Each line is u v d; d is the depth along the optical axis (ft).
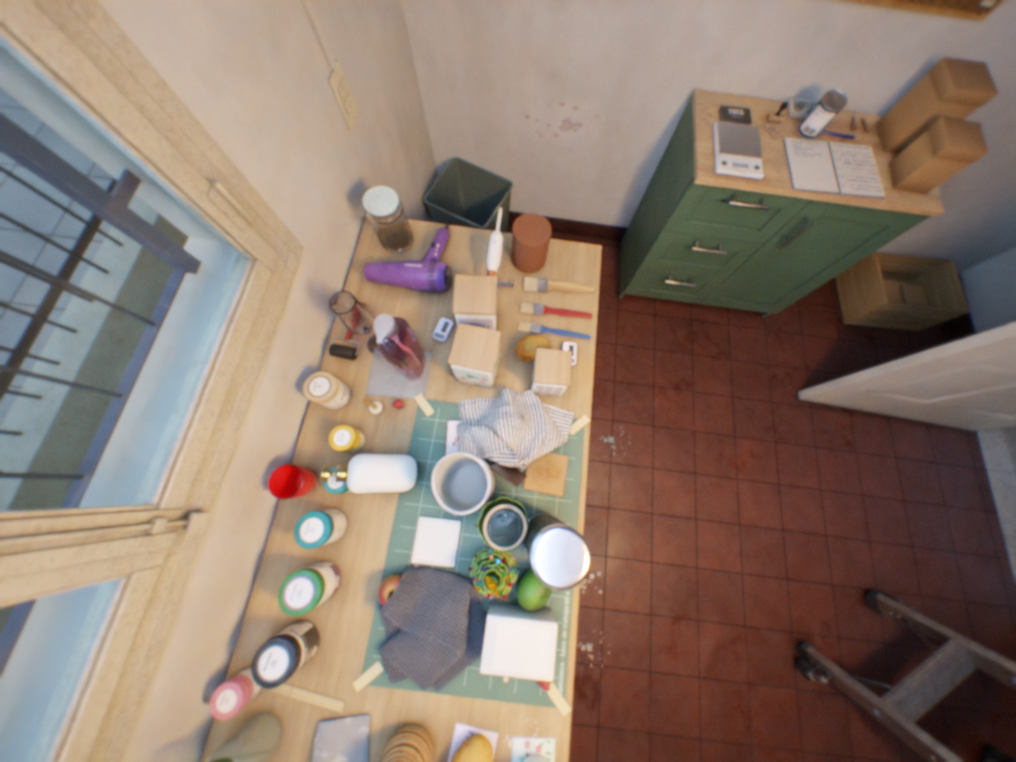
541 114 4.539
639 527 5.113
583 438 2.859
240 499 2.293
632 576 4.924
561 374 2.606
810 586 5.003
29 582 1.247
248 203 2.007
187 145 1.622
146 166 1.470
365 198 2.819
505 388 2.953
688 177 3.858
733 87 3.994
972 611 5.017
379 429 2.805
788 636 4.810
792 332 6.155
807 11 3.330
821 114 3.587
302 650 2.176
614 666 4.609
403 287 3.069
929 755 3.454
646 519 5.149
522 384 2.970
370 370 2.938
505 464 2.561
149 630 1.746
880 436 5.693
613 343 5.923
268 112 2.110
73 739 1.450
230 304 1.989
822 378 5.933
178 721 2.036
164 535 1.717
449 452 2.752
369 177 3.439
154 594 1.747
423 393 2.905
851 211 3.844
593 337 3.127
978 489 5.525
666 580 4.932
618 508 5.173
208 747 2.197
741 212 4.064
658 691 4.555
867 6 3.250
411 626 2.298
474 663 2.384
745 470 5.426
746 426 5.628
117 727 1.651
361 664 2.359
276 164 2.226
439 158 5.348
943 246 5.780
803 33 3.483
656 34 3.628
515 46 3.874
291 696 2.284
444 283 2.974
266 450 2.480
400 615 2.312
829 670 4.311
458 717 2.303
